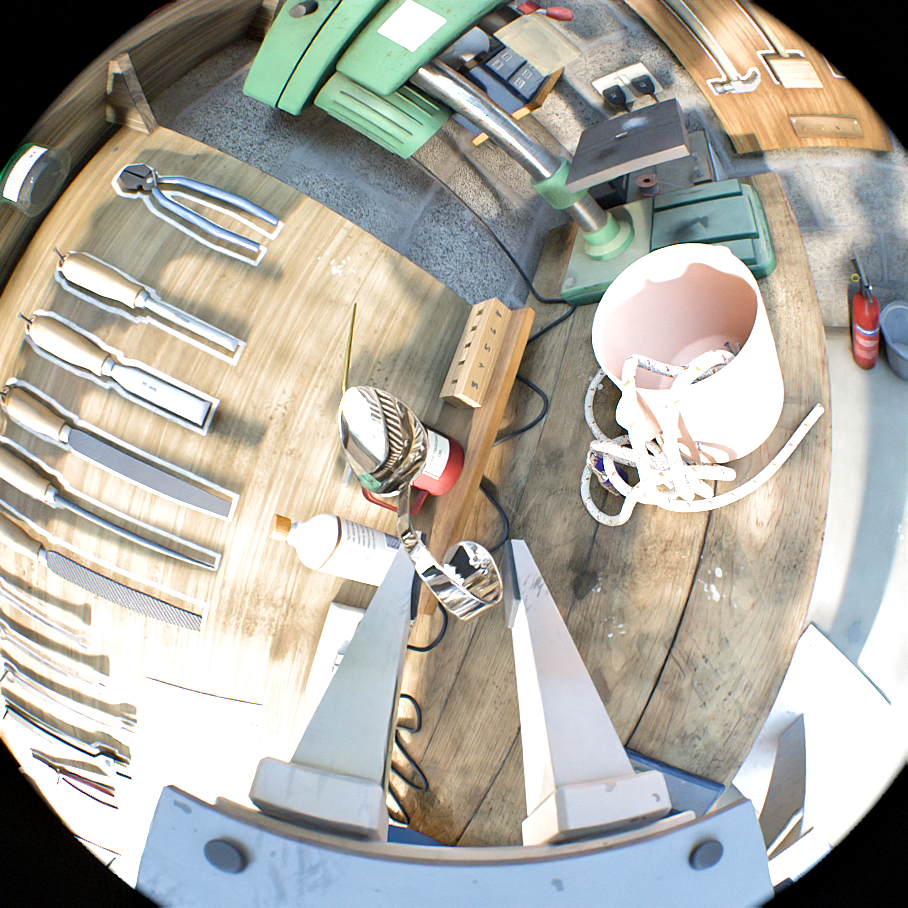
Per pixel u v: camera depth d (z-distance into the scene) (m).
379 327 0.472
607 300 0.314
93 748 0.209
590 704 0.073
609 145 0.330
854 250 0.494
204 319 0.341
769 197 0.327
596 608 0.372
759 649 0.229
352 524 0.396
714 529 0.309
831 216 0.490
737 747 0.196
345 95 0.311
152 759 0.272
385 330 0.477
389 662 0.082
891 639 0.410
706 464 0.328
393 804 0.431
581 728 0.066
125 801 0.208
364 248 0.447
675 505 0.302
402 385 0.498
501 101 0.485
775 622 0.228
